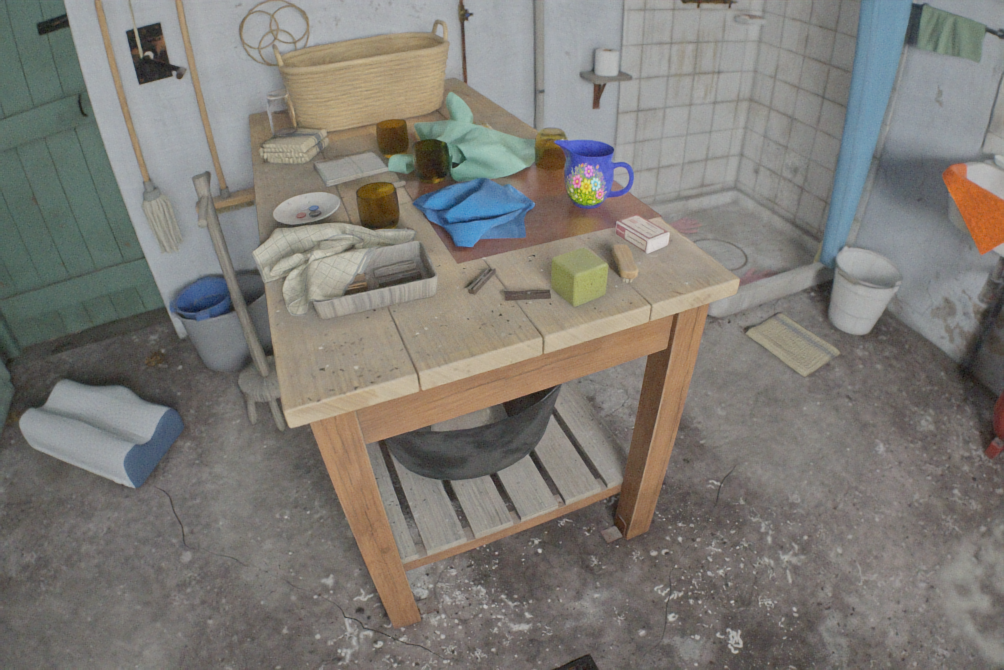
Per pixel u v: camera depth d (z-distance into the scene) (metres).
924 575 1.280
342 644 1.254
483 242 1.065
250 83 1.781
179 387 1.976
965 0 1.462
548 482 1.637
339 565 1.430
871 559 1.348
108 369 2.059
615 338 0.990
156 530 1.490
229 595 1.344
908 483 1.531
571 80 2.243
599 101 2.332
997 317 1.692
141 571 1.379
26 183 1.822
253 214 2.055
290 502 1.589
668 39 2.276
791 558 1.385
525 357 0.856
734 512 1.519
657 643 1.238
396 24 1.862
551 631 1.280
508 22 2.006
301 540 1.489
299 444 1.766
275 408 1.765
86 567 1.368
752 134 2.695
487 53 2.049
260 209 1.223
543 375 0.971
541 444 1.498
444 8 1.890
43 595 1.276
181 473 1.662
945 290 1.921
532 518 1.342
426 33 1.757
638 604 1.323
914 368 1.933
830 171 2.310
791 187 2.558
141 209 1.860
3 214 1.835
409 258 1.012
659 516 1.527
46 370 2.055
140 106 1.664
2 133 1.661
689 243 1.051
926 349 2.016
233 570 1.404
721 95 2.552
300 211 1.188
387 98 1.601
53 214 1.939
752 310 2.252
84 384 1.988
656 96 2.424
